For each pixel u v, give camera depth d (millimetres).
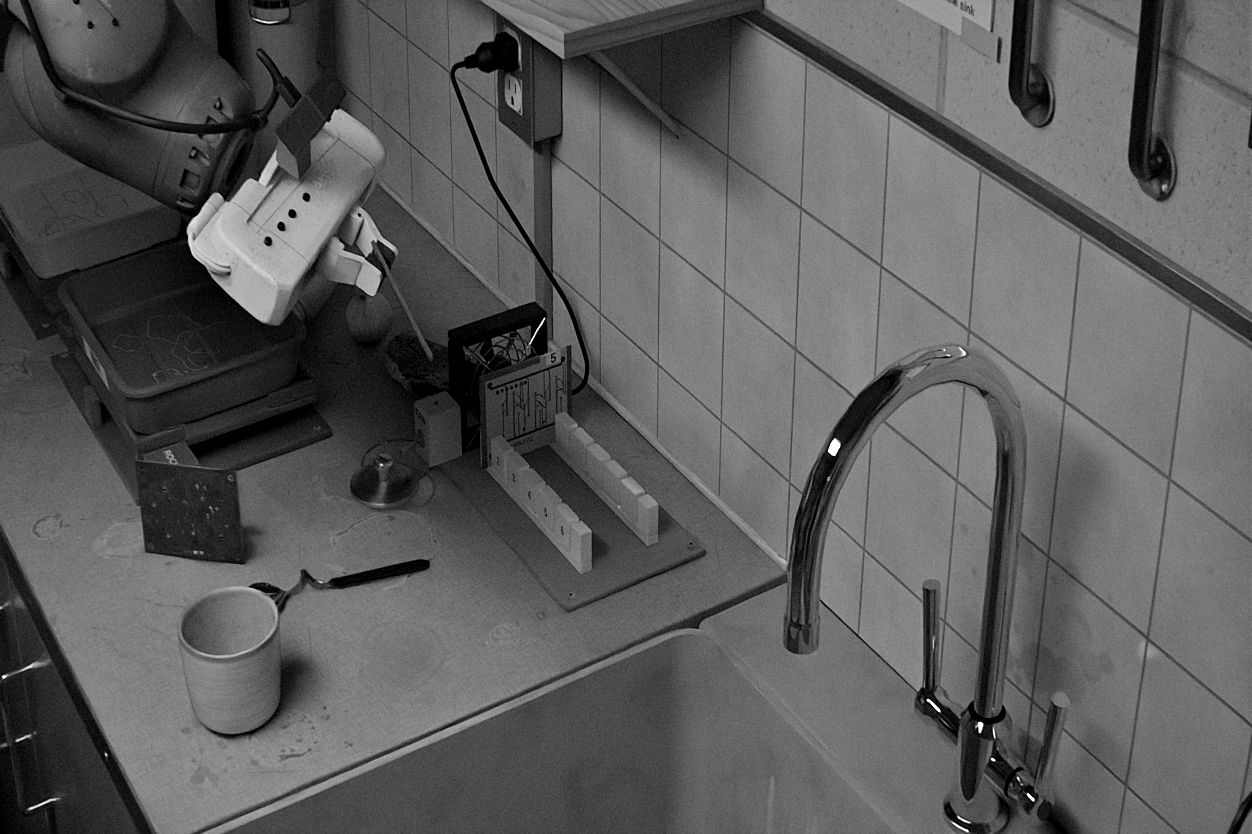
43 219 2216
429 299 2158
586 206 1951
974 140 1418
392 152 2342
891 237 1531
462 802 1614
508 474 1837
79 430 1942
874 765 1557
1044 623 1465
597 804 1701
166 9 1419
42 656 1844
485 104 2098
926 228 1490
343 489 1863
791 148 1624
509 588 1742
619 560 1766
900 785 1538
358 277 1473
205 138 1438
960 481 1520
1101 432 1365
